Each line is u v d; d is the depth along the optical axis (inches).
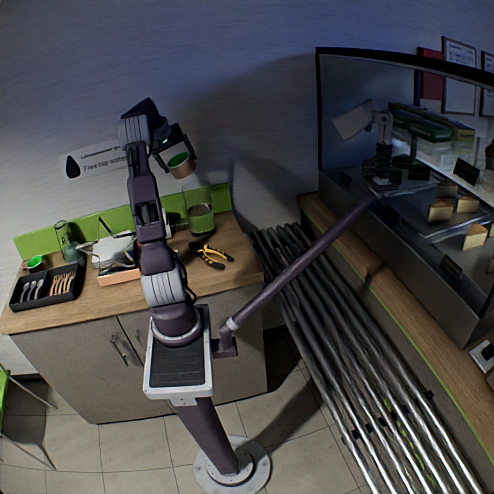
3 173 38.27
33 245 45.64
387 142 20.65
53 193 43.31
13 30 26.65
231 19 36.98
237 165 50.22
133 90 39.24
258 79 43.32
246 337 47.01
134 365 44.30
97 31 32.45
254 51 40.67
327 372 31.61
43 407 56.95
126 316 38.77
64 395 44.78
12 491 34.32
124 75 37.59
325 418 55.32
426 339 27.96
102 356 41.62
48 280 40.44
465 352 25.37
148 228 24.35
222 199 51.79
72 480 42.08
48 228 45.13
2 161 37.23
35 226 44.94
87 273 42.04
